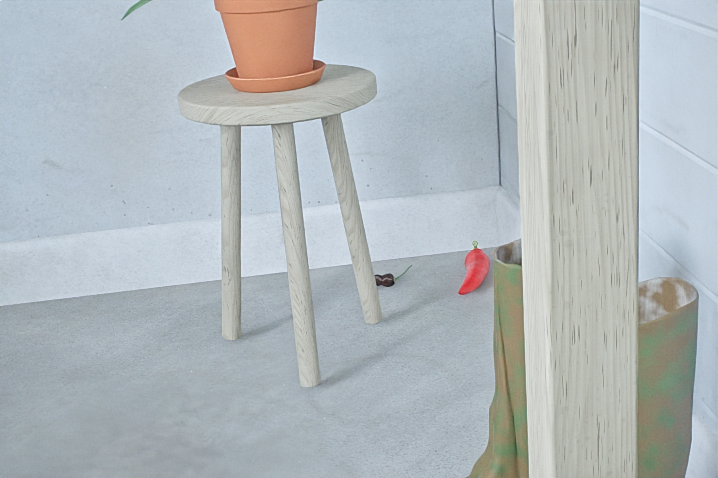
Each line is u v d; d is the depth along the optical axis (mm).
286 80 1571
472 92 2099
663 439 999
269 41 1558
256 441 1539
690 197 1220
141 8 1974
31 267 2088
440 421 1550
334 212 2129
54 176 2054
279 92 1581
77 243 2085
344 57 2047
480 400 1598
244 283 2113
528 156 492
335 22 2024
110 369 1798
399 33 2045
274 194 2118
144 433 1586
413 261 2151
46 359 1856
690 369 986
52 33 1969
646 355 966
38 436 1603
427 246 2173
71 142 2037
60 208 2075
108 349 1874
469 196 2153
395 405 1605
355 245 1789
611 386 510
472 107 2109
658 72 1270
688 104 1194
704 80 1145
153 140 2054
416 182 2145
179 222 2110
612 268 490
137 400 1686
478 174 2155
